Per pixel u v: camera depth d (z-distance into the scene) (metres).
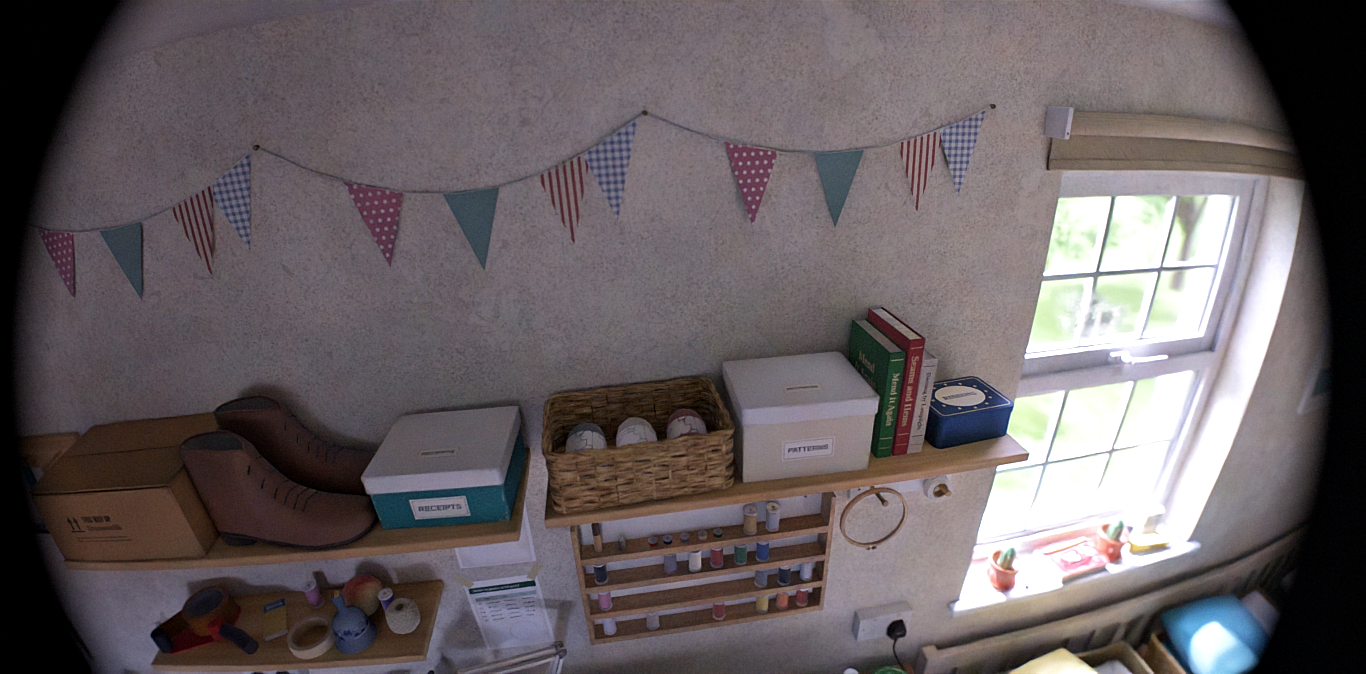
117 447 0.873
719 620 1.328
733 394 0.971
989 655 1.563
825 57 0.871
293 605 1.149
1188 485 1.579
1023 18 0.877
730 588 1.308
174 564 0.835
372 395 1.014
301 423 0.978
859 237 1.010
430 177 0.871
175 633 1.046
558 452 1.075
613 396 1.058
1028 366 1.362
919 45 0.879
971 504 1.345
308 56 0.770
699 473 0.972
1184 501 1.595
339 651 1.047
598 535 1.180
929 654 1.518
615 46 0.827
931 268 1.056
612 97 0.858
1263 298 1.286
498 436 0.943
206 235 0.842
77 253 0.822
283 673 1.240
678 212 0.948
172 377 0.943
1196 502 1.550
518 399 1.058
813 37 0.856
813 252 1.011
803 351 1.096
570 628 1.339
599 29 0.814
